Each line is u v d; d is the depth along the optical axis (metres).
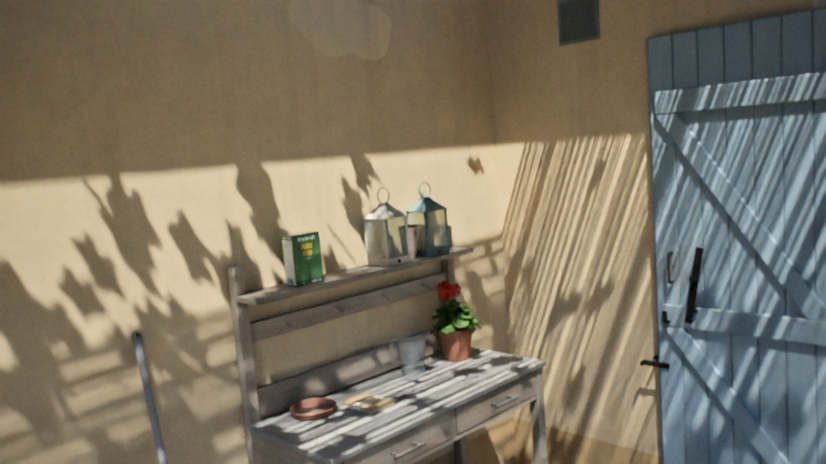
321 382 2.694
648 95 2.846
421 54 3.079
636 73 2.902
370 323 2.910
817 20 2.367
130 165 2.182
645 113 2.898
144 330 2.228
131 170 2.185
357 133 2.832
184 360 2.328
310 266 2.528
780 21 2.449
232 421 2.462
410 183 3.053
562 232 3.262
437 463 3.226
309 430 2.367
